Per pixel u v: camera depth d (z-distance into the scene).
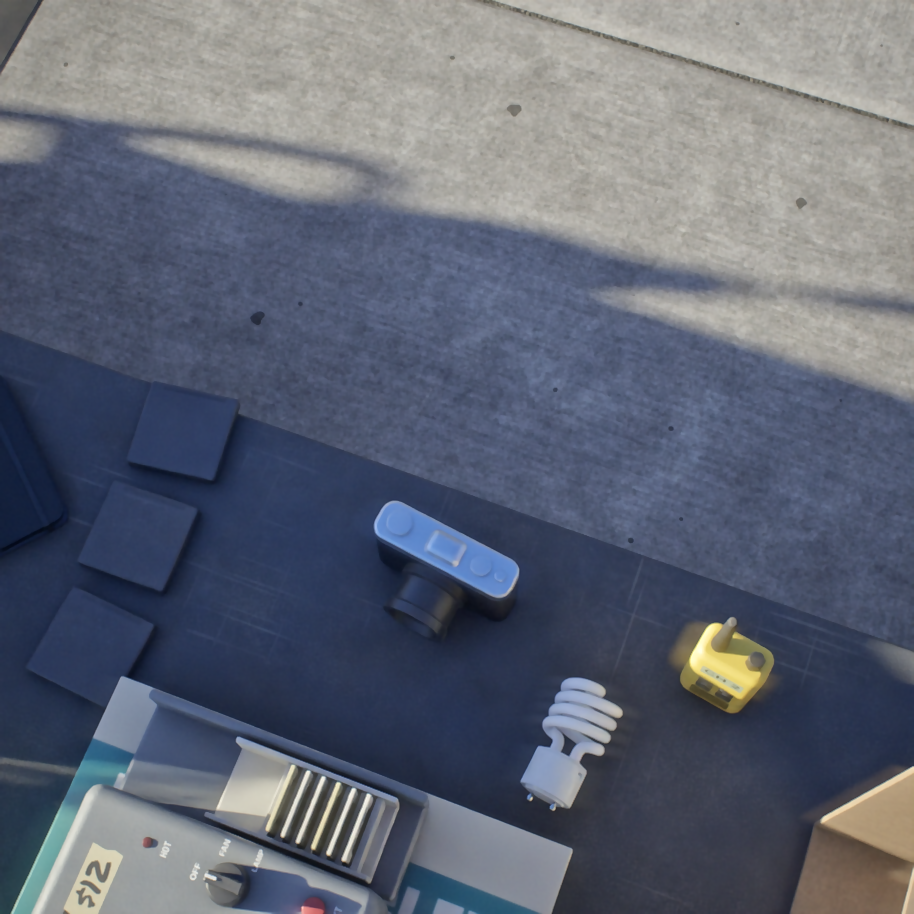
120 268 2.225
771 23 2.368
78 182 2.282
